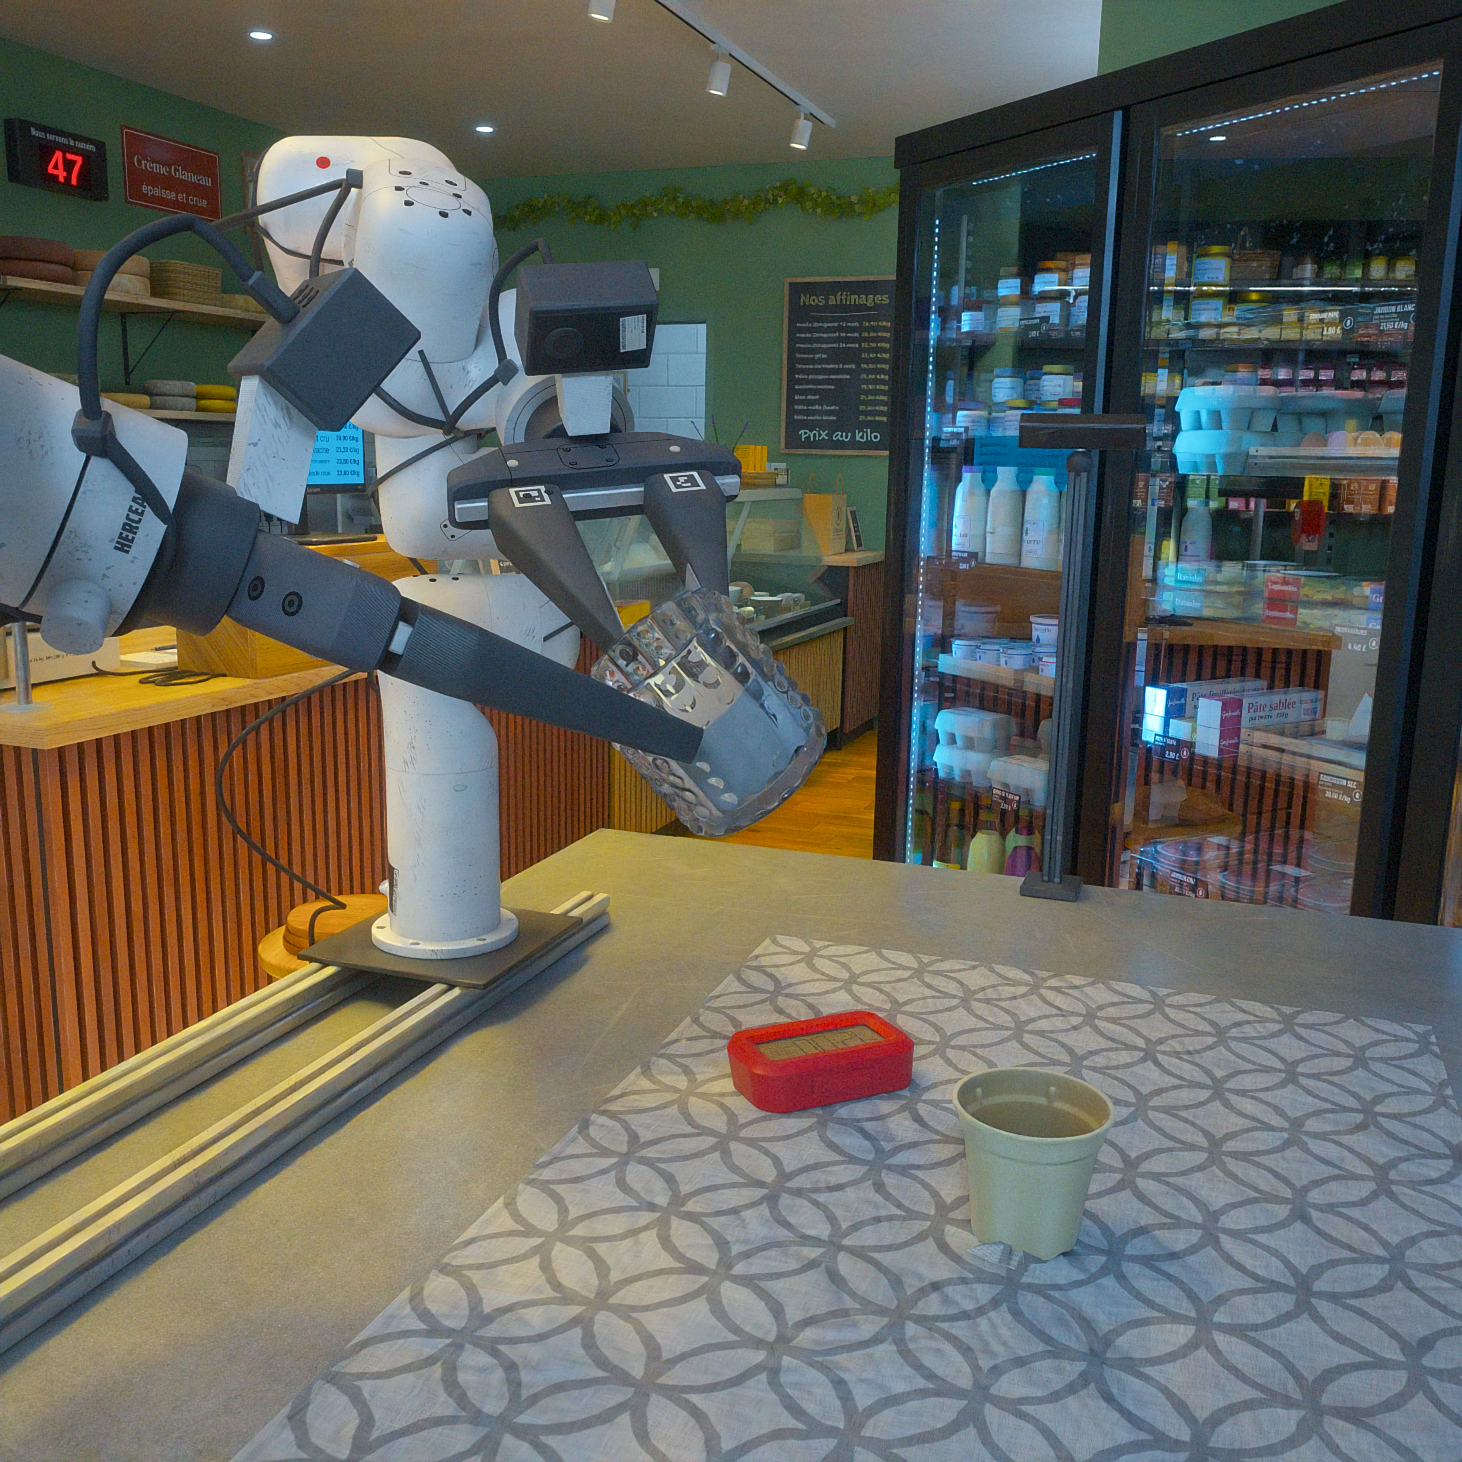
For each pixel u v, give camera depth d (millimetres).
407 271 769
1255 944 1361
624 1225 840
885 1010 1176
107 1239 772
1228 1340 741
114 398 5414
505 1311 754
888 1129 967
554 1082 1031
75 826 2374
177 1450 646
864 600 6754
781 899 1468
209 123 6063
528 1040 1103
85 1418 665
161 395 5659
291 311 474
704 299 7210
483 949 1186
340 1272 788
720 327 7206
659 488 730
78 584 442
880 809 3046
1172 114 2209
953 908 1451
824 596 6539
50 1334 727
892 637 2958
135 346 5790
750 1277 790
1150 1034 1138
